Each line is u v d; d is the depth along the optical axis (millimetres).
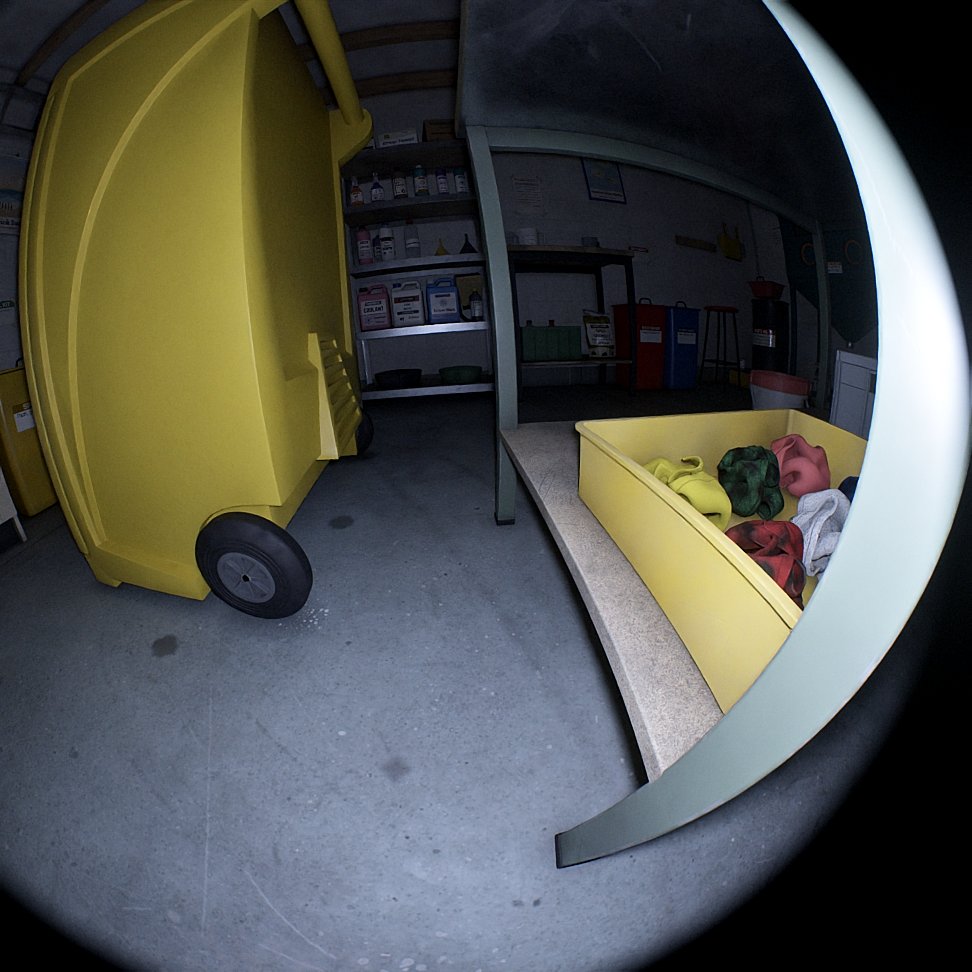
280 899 88
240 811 185
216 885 87
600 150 433
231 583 477
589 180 1682
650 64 169
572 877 79
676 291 1795
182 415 435
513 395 618
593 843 81
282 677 384
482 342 2204
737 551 102
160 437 450
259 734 292
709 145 290
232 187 335
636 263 1813
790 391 621
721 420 301
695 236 1601
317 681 378
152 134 306
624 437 332
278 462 460
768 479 200
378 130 1821
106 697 293
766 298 1357
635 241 1761
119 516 515
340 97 674
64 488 478
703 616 122
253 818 180
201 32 222
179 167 326
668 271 1765
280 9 787
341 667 401
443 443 1281
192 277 375
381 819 189
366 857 145
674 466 278
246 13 221
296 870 125
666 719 96
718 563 117
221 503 470
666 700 108
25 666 281
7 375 771
